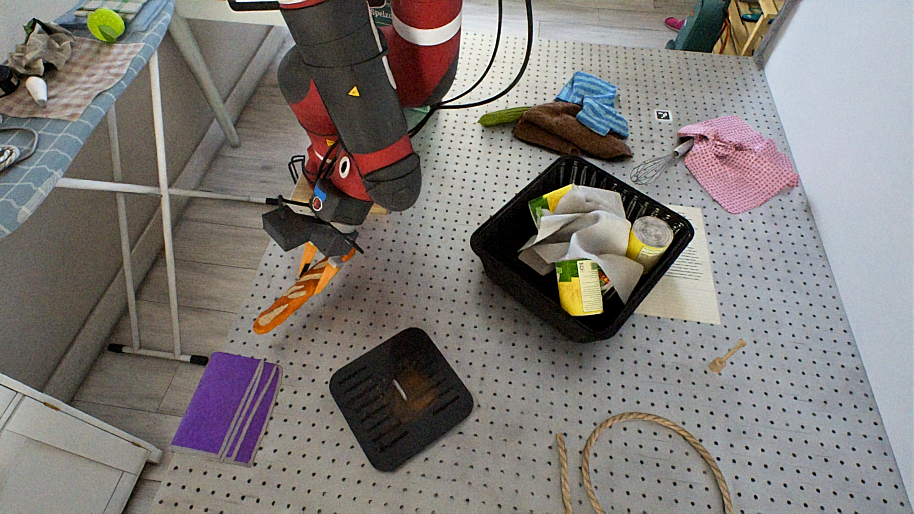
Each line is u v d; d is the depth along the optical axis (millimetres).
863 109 976
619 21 2856
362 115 581
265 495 769
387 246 1041
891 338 838
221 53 2194
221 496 768
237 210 2046
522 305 961
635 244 932
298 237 760
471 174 1160
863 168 955
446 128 1251
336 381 859
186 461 797
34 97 1091
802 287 985
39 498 1071
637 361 896
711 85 1351
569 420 836
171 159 1949
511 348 910
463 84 1352
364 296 972
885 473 789
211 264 1893
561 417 838
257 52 2475
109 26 1196
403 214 1091
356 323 939
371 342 916
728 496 759
